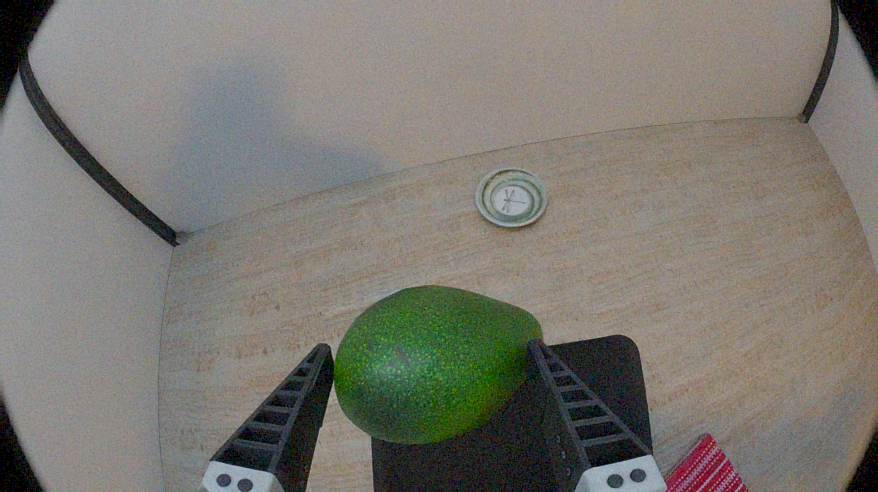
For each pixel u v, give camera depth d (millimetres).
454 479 367
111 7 203
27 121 203
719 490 286
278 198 575
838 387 285
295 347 471
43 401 206
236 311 510
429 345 122
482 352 129
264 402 107
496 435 384
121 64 278
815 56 345
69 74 236
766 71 417
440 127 507
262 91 394
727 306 398
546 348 139
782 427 302
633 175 508
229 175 503
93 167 373
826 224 404
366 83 420
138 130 374
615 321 422
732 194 467
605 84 463
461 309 137
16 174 198
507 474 361
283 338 479
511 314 155
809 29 292
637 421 361
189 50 309
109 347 383
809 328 348
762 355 357
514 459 368
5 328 156
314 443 115
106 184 408
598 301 437
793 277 388
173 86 341
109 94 304
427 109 474
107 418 331
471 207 524
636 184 501
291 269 526
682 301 415
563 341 423
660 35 383
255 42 332
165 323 522
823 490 204
